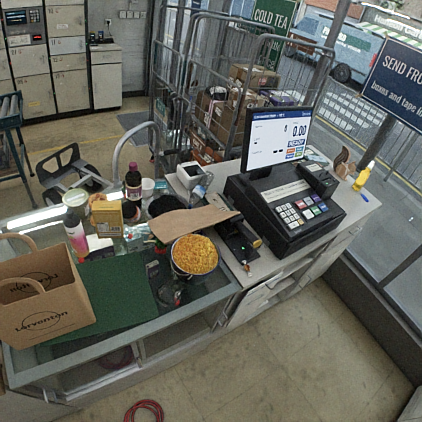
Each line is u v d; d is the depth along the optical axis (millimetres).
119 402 1168
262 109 804
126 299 740
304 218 954
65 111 3035
